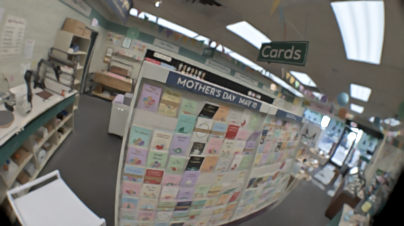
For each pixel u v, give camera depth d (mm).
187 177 855
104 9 3071
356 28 528
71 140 1637
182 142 887
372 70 669
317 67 1932
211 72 5297
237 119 1119
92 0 2209
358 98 1606
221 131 1013
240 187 1071
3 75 437
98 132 2297
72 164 1226
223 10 1740
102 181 1293
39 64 1070
